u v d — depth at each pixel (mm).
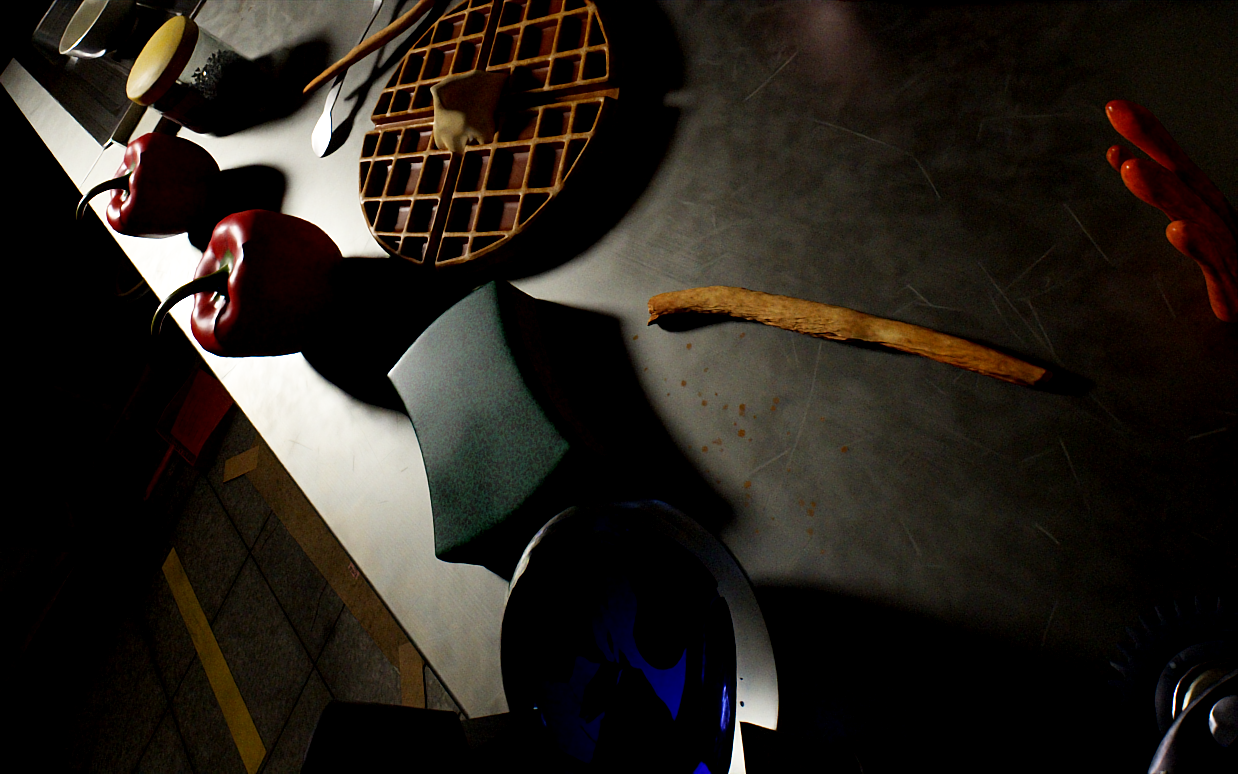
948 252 235
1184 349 190
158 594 1645
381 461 341
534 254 345
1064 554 186
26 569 1693
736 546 232
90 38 913
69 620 1805
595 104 347
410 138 431
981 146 244
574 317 313
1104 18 240
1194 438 181
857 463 223
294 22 650
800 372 246
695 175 310
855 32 295
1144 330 197
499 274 352
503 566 278
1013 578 189
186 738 1394
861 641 202
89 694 1627
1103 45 236
